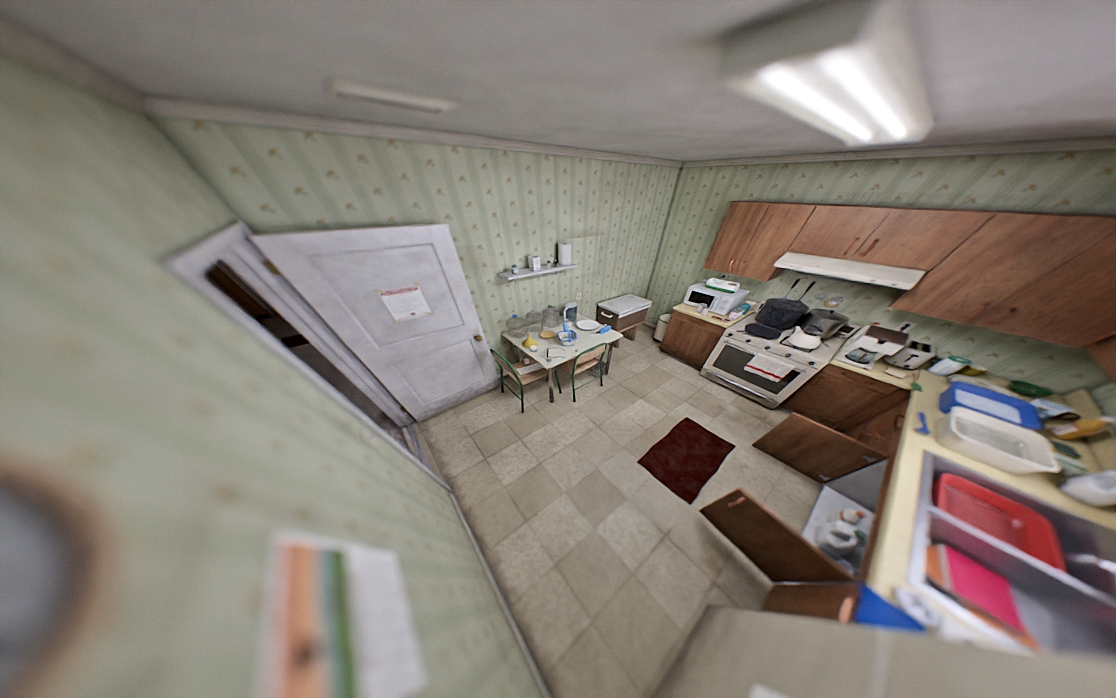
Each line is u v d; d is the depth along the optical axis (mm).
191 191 843
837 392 2025
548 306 2435
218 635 261
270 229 1194
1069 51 496
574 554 1474
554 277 2438
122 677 197
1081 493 1044
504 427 2246
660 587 1358
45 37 509
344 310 1421
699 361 2881
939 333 1856
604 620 1251
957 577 907
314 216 1254
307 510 473
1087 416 1400
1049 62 537
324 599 393
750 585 1370
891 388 1772
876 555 904
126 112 758
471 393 2483
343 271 1321
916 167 1601
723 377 2640
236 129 991
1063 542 992
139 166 648
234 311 612
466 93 776
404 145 1295
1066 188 1314
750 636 873
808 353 2023
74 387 274
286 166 1114
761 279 2263
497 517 1633
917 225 1524
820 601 998
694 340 2793
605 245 2594
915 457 1218
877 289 1979
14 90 435
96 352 313
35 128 428
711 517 1519
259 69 636
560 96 787
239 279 3586
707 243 2739
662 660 1147
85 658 188
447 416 2343
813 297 2294
